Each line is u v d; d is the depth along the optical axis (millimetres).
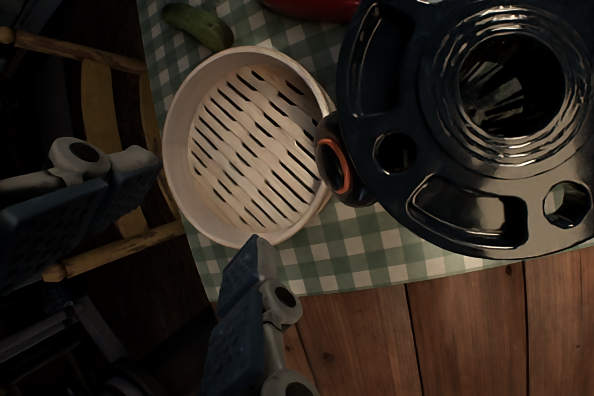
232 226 368
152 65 401
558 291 251
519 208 91
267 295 66
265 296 66
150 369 360
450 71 88
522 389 279
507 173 86
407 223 109
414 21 92
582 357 247
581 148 75
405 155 159
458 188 109
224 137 350
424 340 318
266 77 317
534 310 264
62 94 1732
